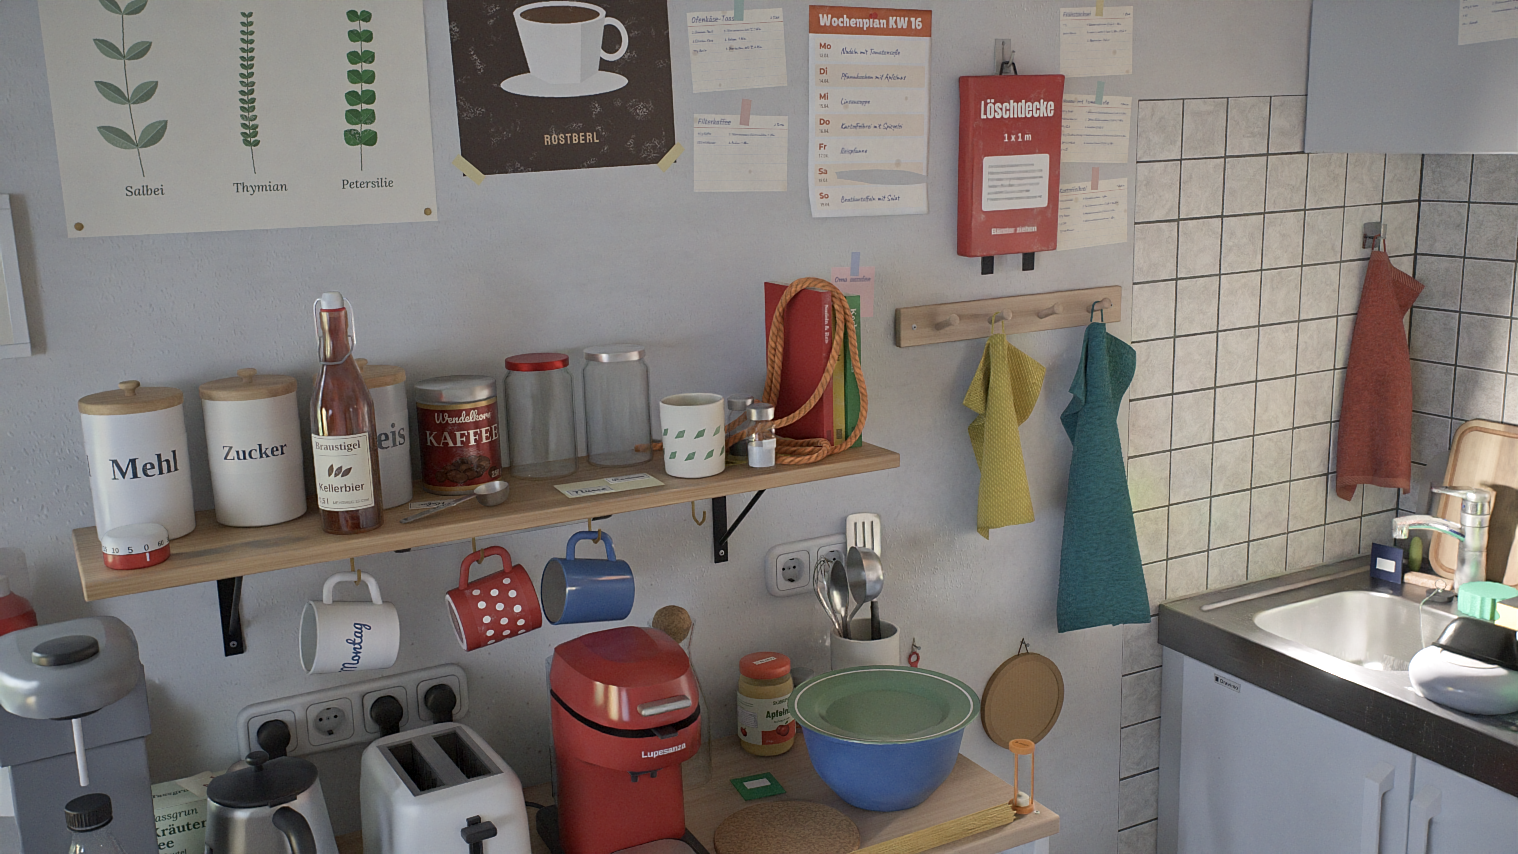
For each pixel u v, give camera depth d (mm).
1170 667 2528
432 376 1819
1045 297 2254
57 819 1369
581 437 1933
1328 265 2572
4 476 1607
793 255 2041
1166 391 2437
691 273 1968
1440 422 2675
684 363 1988
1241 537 2590
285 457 1632
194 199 1647
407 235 1773
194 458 1699
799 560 2131
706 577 2066
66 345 1613
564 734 1670
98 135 1589
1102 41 2237
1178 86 2329
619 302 1924
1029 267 2222
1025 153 2155
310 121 1693
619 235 1907
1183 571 2534
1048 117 2165
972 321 2194
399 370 1692
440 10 1744
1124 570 2315
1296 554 2668
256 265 1694
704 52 1919
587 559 1761
